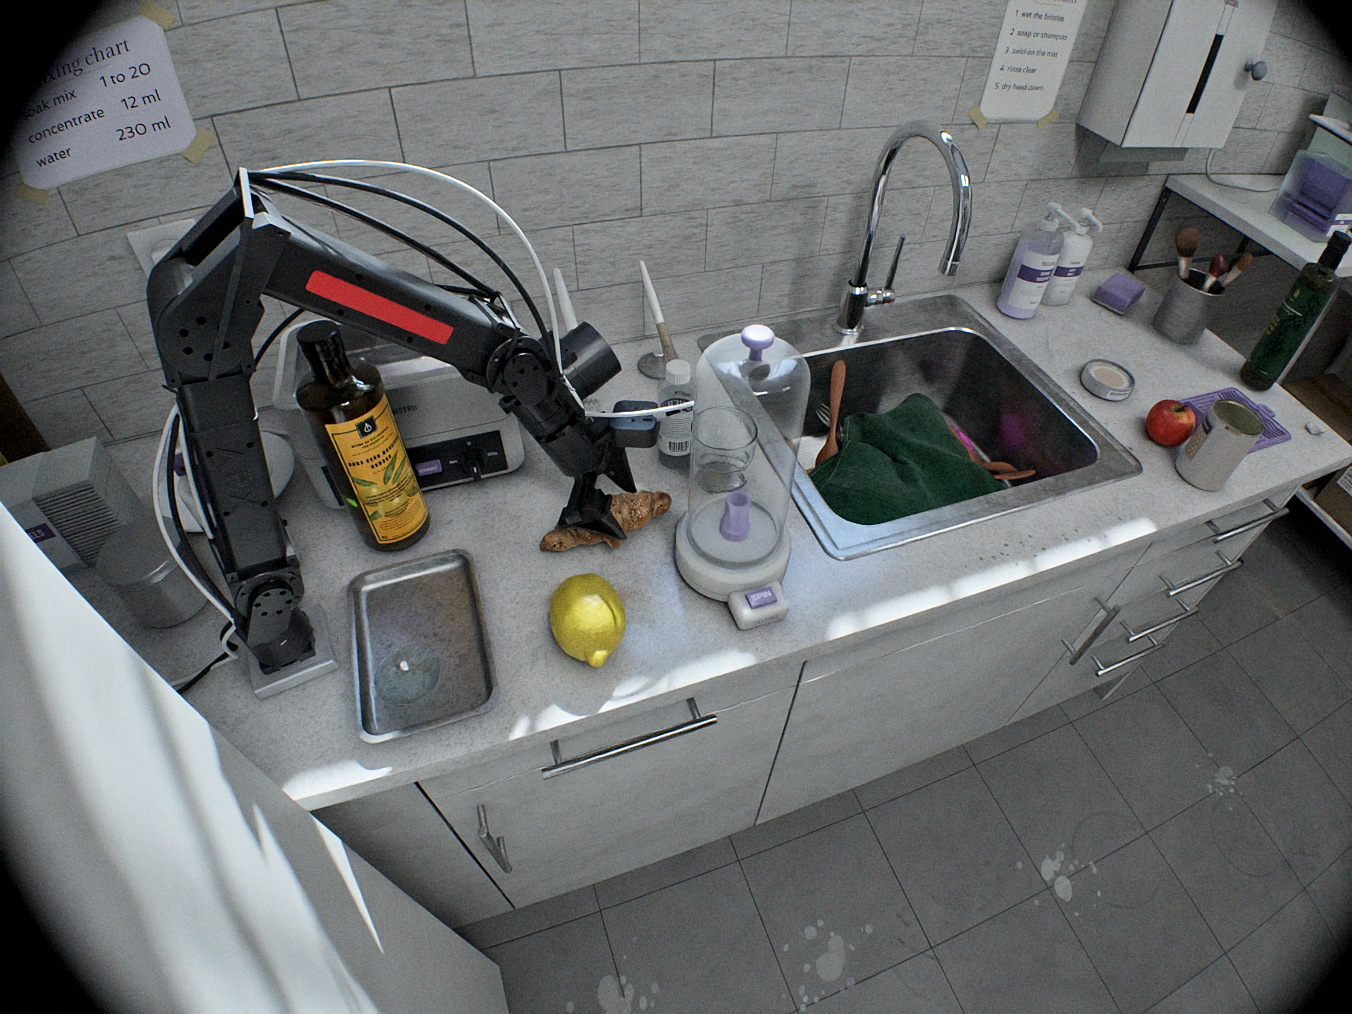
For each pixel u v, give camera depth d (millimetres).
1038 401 1057
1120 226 1293
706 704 828
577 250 954
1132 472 925
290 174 446
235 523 530
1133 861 1401
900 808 1482
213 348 426
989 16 900
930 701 1134
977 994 1228
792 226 1048
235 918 377
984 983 1242
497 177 844
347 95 716
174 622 692
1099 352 1135
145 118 645
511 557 785
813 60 872
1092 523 860
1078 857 1410
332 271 463
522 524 819
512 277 539
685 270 1038
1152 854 1411
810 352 1085
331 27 662
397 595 737
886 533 831
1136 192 1241
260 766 603
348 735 630
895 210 1091
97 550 737
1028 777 1536
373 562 771
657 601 752
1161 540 1006
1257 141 1247
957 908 1340
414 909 767
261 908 413
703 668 698
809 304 1169
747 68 853
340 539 791
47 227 670
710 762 973
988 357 1142
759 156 947
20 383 774
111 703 318
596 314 1038
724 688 814
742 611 713
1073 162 1139
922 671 1015
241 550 548
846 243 1105
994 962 1268
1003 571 801
